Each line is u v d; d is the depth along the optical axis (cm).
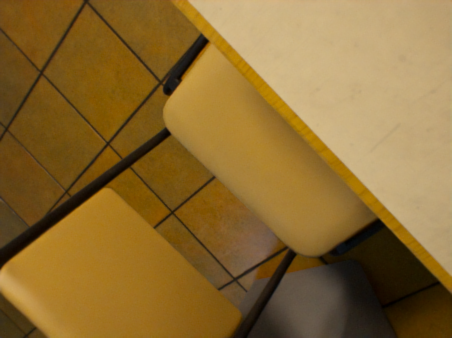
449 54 33.6
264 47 38.7
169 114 81.6
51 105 151.1
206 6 39.1
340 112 38.6
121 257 68.1
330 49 36.7
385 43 35.0
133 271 68.0
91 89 141.9
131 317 64.2
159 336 64.9
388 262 127.9
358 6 34.6
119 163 76.8
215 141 80.0
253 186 81.0
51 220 65.4
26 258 60.9
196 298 71.2
